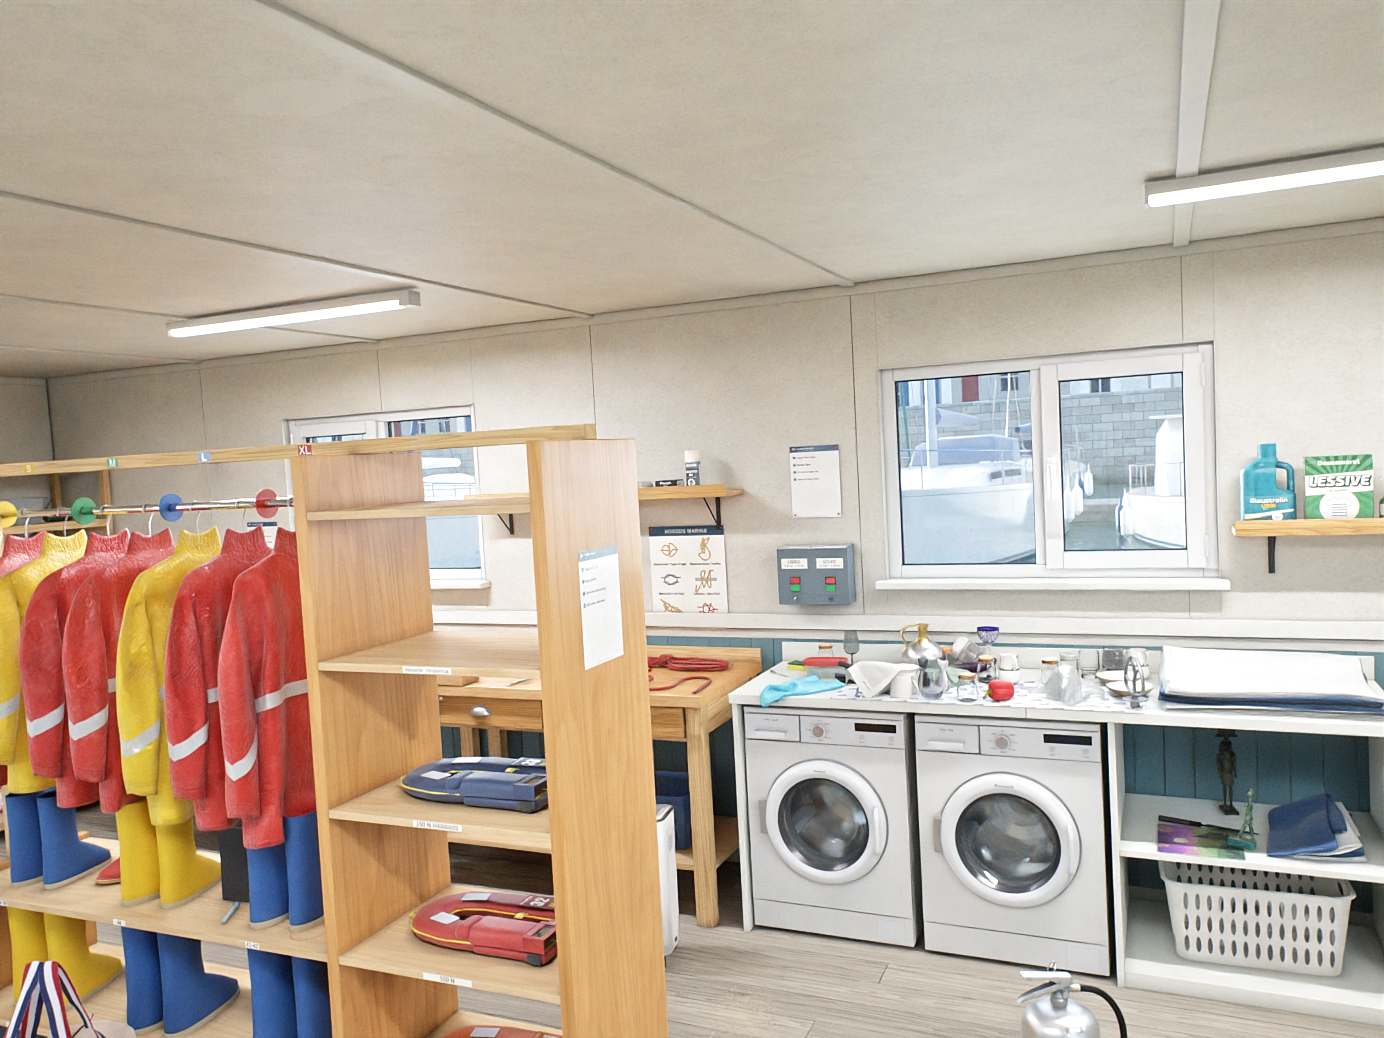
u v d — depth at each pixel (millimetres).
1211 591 3863
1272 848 3395
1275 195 3127
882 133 2271
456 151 2232
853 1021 3366
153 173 2285
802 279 4137
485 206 2711
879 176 2629
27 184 2325
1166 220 3396
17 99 1823
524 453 5000
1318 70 2043
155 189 2408
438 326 4917
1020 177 2723
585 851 2664
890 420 4326
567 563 2618
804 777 3873
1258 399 3756
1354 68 2046
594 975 2690
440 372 5158
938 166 2567
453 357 5120
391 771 3109
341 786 2922
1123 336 3915
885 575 4343
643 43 1709
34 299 3686
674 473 4693
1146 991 3461
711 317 4565
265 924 3112
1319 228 3641
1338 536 3691
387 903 3081
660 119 2093
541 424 4950
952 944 3741
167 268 3289
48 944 3525
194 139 2073
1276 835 3471
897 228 3269
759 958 3814
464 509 2620
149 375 5950
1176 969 3492
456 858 4953
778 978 3662
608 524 2815
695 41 1713
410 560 3209
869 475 4338
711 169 2477
